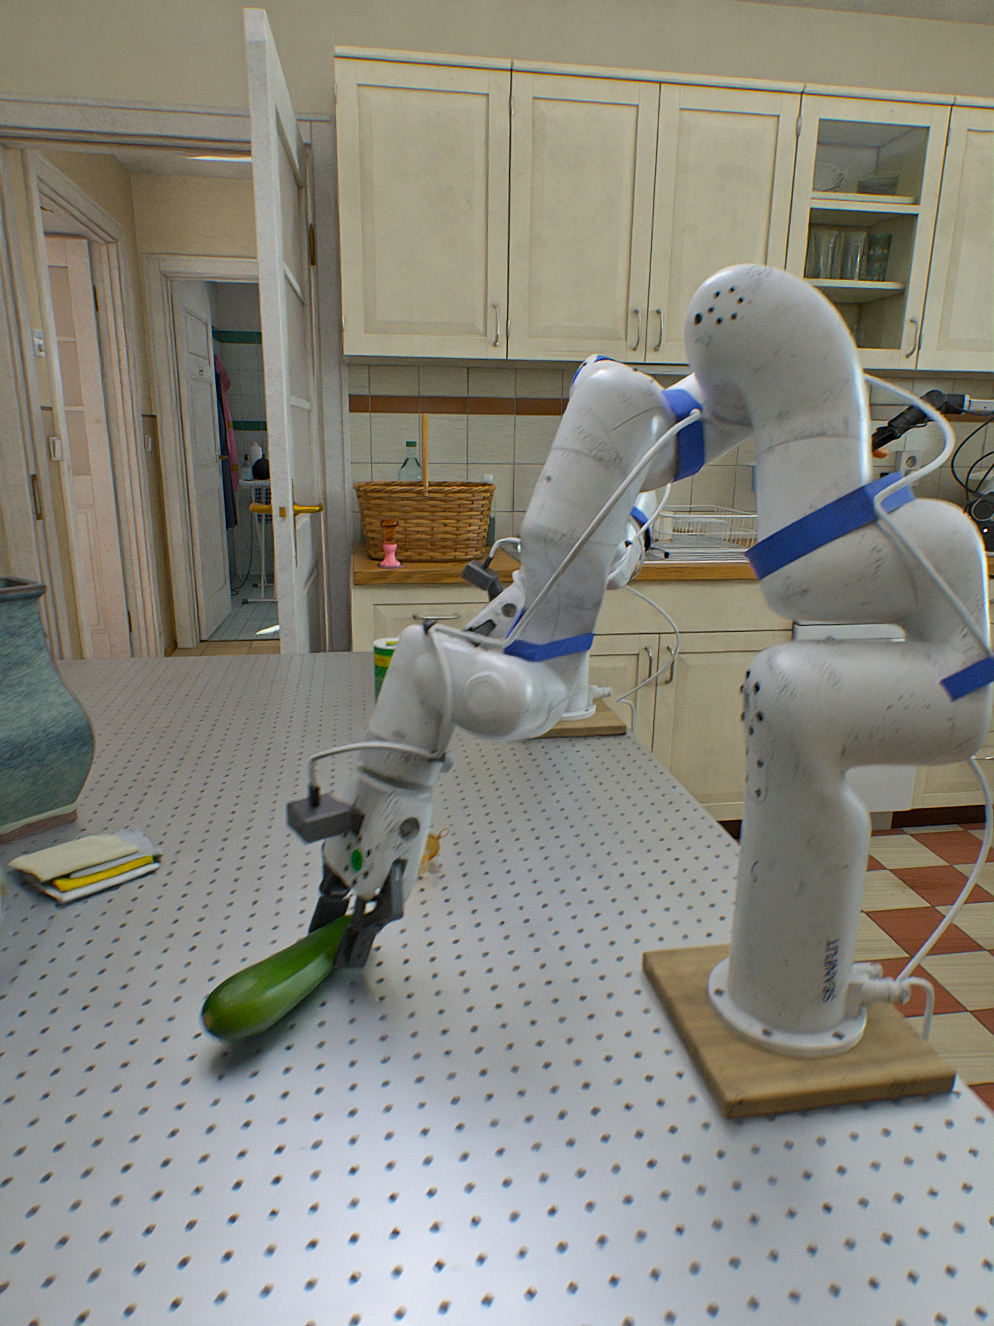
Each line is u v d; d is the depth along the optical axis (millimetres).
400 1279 495
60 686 1022
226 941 820
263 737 1366
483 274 2297
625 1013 725
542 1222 532
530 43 2446
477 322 2325
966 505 2617
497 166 2227
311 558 2334
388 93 2148
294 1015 718
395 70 2133
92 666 1761
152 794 1148
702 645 2398
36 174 2920
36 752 994
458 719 714
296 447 2175
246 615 5798
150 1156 577
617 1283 499
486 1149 586
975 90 2673
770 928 652
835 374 615
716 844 1027
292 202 2204
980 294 2522
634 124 2257
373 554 2328
